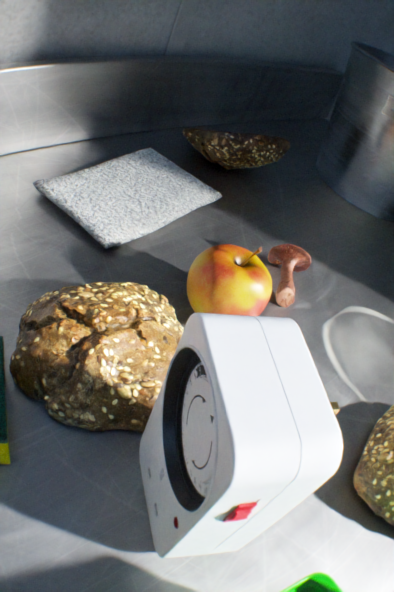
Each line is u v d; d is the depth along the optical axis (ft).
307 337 1.241
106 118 1.682
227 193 1.676
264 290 1.082
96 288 0.987
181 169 1.622
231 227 1.520
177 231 1.422
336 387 1.136
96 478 0.798
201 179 1.699
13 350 0.947
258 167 1.913
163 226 1.421
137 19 1.533
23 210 1.293
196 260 1.114
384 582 0.751
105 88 1.577
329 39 2.359
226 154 1.643
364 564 0.781
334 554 0.790
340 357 1.220
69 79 1.444
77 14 1.355
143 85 1.685
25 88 1.349
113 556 0.692
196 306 1.103
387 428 0.970
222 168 1.812
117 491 0.791
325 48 2.398
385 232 1.838
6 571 0.603
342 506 0.882
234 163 1.700
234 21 1.842
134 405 0.876
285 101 2.361
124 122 1.757
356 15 2.344
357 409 1.099
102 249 1.267
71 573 0.643
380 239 1.777
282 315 1.278
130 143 1.763
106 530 0.726
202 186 1.580
